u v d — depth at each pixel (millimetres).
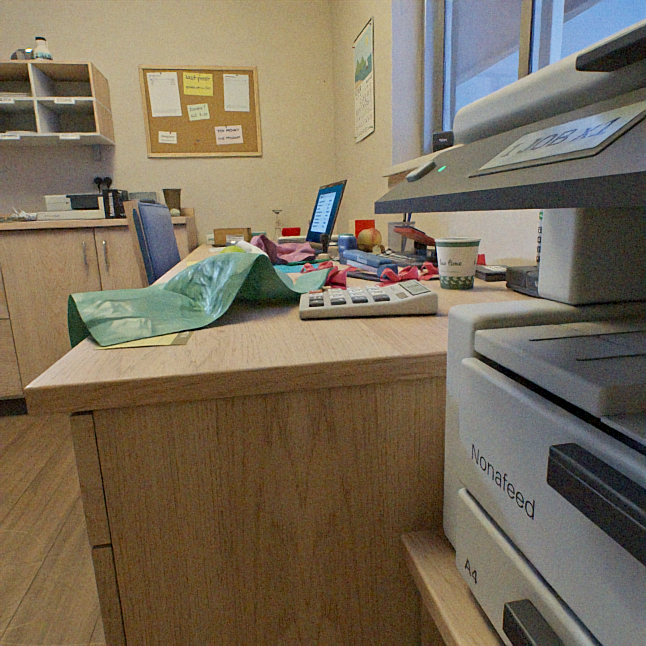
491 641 322
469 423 326
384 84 1797
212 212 2658
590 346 285
